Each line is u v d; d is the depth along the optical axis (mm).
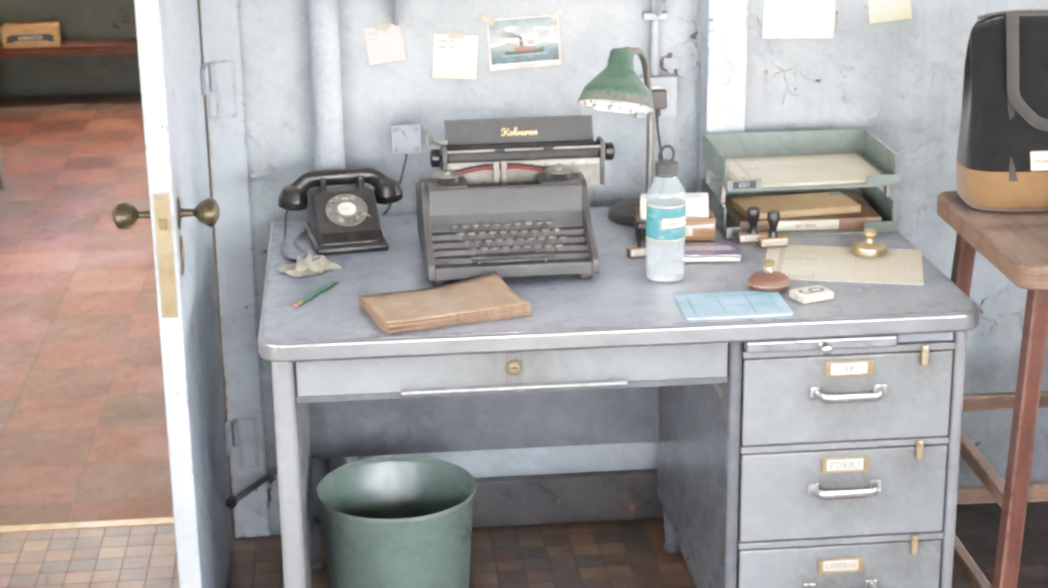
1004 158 3362
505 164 3429
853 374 3133
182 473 3140
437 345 3018
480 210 3346
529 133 3505
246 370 3917
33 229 6410
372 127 3795
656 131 3855
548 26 3767
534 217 3360
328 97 3692
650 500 4079
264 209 3824
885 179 3519
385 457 3566
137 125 7956
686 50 3810
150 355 5162
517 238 3314
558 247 3313
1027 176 3361
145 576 3859
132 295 5684
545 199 3359
